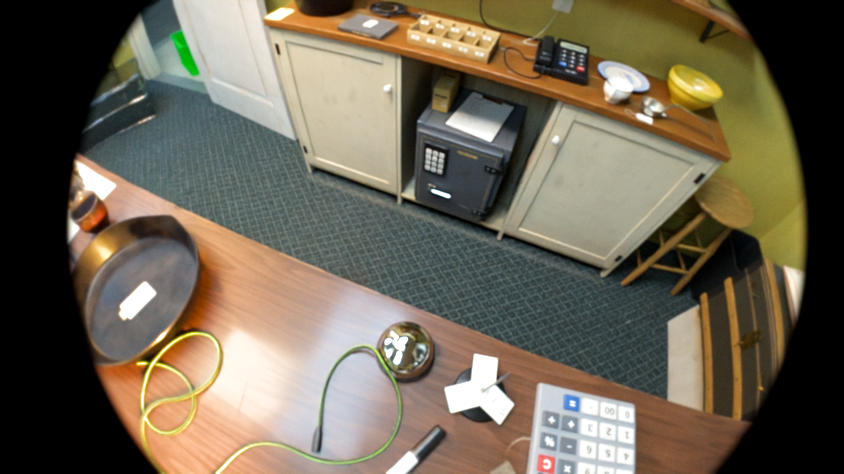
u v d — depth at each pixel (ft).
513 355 1.565
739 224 3.799
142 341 1.380
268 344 1.479
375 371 1.464
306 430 1.291
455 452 1.301
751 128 3.835
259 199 5.785
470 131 4.380
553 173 4.263
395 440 1.308
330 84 4.427
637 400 1.476
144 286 1.536
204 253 1.711
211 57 6.045
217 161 6.234
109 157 6.063
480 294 5.124
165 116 6.936
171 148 6.345
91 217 1.539
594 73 3.701
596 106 3.295
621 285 5.459
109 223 1.740
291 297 1.625
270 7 5.101
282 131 6.702
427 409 1.392
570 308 5.126
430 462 1.271
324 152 5.658
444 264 5.375
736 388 2.956
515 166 5.907
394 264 5.286
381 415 1.359
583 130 3.638
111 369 1.283
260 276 1.672
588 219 4.657
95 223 1.584
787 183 4.085
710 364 3.528
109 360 1.276
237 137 6.681
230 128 6.832
